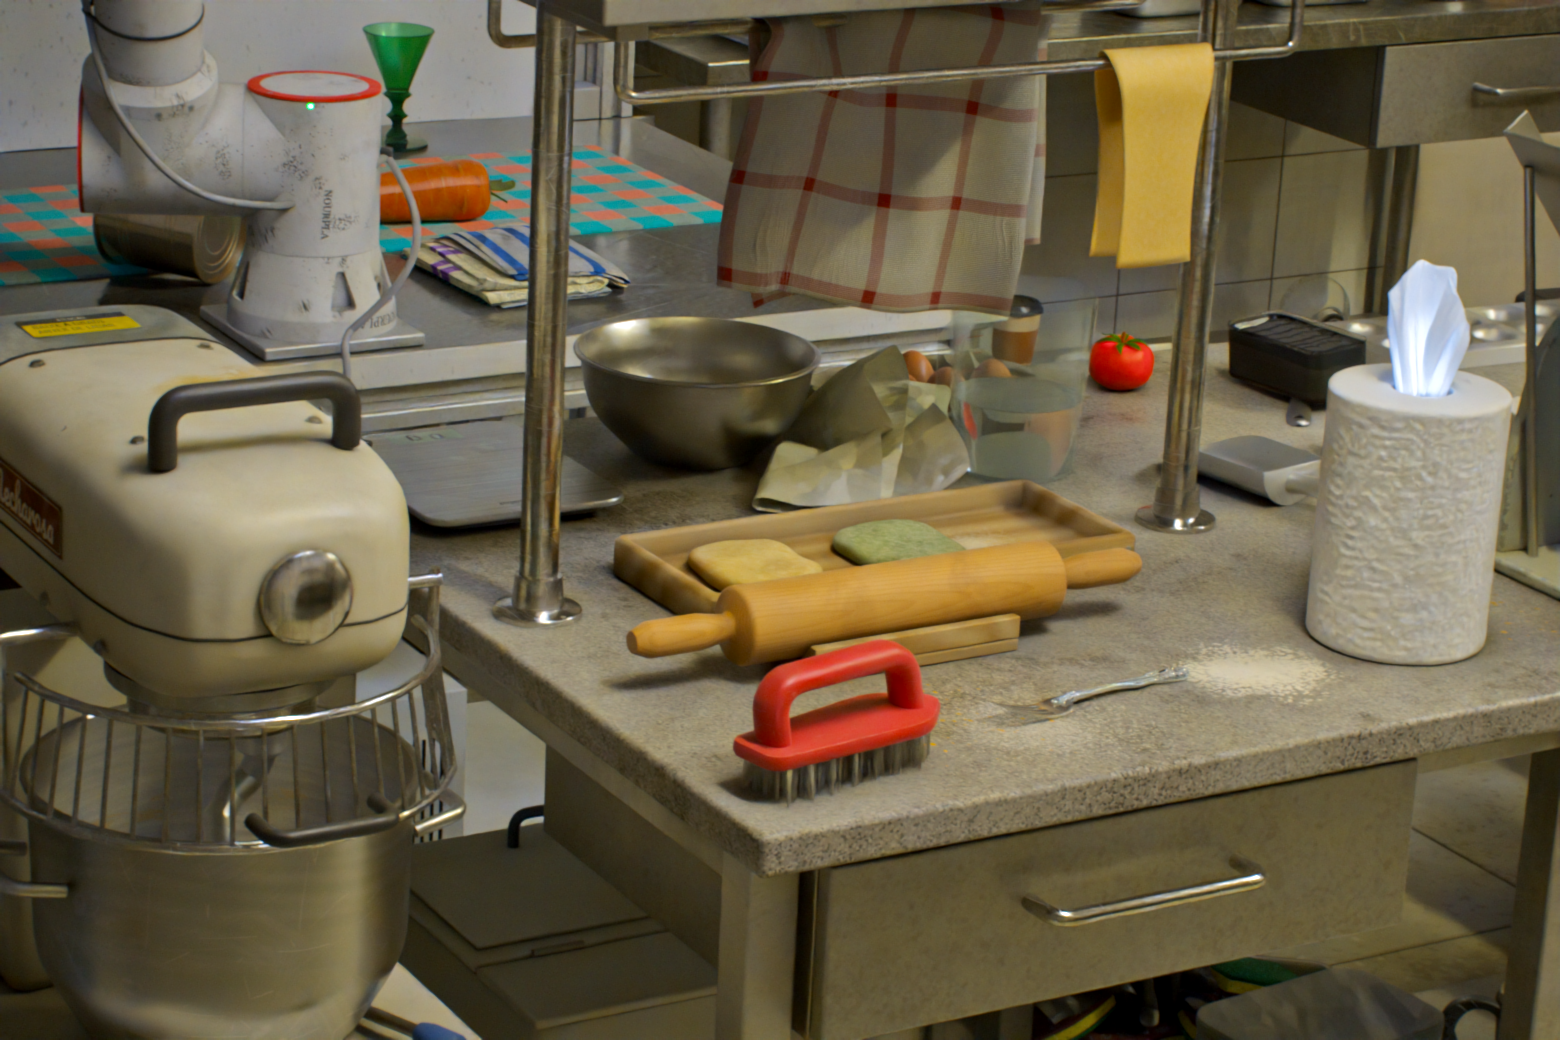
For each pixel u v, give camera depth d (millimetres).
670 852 2680
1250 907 2681
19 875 2610
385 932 2461
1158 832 2618
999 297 3008
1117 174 2830
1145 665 2743
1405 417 2711
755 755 2459
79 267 3607
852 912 2505
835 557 2903
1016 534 2976
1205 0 2921
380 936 2455
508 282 3562
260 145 3337
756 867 2427
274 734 2422
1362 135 5362
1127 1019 4219
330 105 3330
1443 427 2710
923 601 2712
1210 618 2844
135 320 2620
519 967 3032
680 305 3594
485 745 4330
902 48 2907
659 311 3571
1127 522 3050
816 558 2899
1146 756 2577
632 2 2532
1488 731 2706
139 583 2315
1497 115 5429
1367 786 2703
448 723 2488
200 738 2324
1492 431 2730
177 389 2325
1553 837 2855
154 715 2326
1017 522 3004
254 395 2345
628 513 3010
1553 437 2975
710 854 2549
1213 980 4228
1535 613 2890
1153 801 2569
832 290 2919
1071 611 2844
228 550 2294
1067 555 2899
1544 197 2883
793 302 3624
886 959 2531
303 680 2366
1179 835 2628
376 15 4201
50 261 3622
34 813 2371
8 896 2614
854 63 2874
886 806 2473
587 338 3165
